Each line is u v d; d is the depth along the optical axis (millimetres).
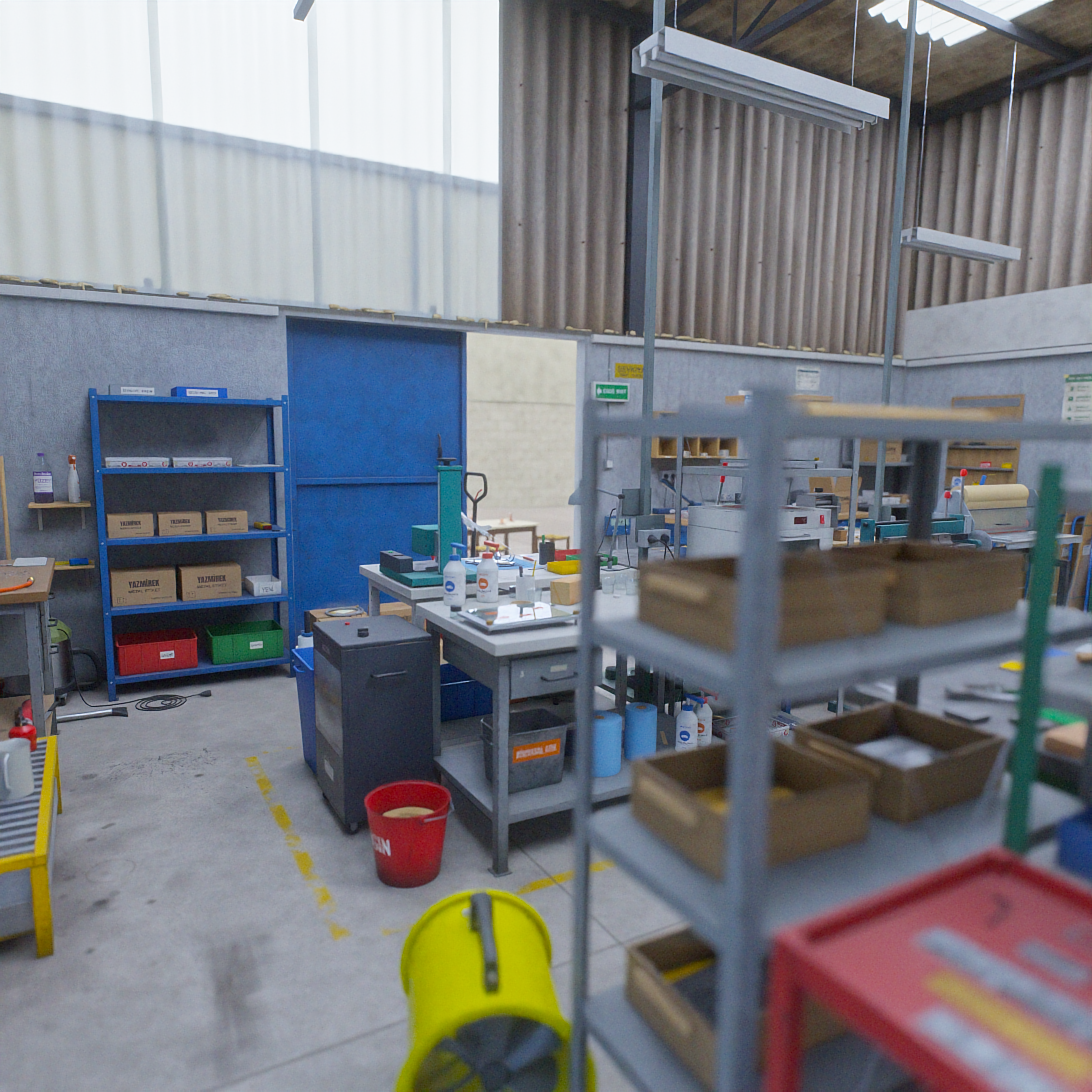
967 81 6862
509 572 3546
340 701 2823
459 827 2988
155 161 4578
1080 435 1250
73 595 4604
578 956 1374
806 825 1227
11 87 4203
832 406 1163
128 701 4359
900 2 5727
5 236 4307
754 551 953
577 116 5838
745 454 957
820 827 1241
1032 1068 772
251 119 4792
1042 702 1127
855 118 3601
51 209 4371
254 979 2140
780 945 926
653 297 3486
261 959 2222
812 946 952
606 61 5865
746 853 997
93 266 4494
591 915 2444
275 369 4985
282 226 4962
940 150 7458
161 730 3937
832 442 7461
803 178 6959
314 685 3153
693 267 6480
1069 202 6526
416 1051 1433
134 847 2818
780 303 7023
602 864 2738
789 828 1212
